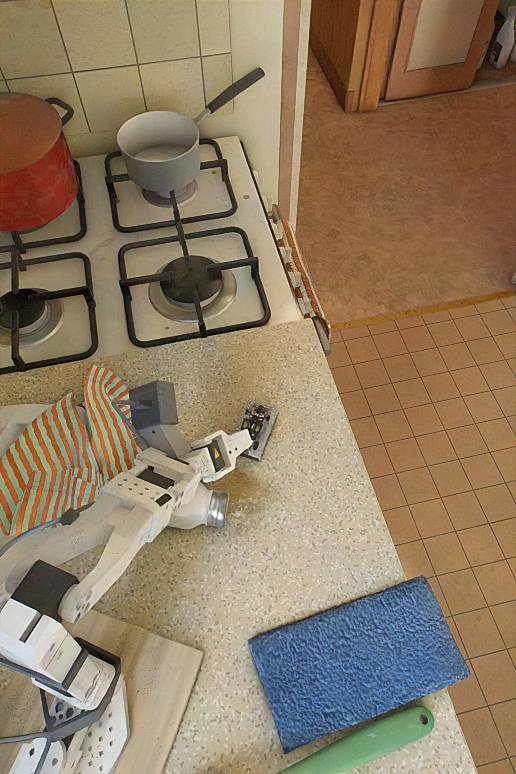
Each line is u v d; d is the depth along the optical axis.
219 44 0.933
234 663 0.552
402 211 2.210
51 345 0.811
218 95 0.944
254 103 1.042
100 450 0.641
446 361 1.827
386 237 2.134
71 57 0.899
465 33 2.407
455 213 2.202
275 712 0.520
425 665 0.540
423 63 2.474
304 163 2.372
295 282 0.961
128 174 0.937
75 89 0.940
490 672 1.348
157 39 0.905
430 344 1.864
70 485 0.621
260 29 0.937
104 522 0.414
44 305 0.821
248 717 0.528
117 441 0.658
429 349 1.853
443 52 2.454
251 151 1.126
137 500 0.431
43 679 0.362
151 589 0.589
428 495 1.582
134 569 0.600
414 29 2.335
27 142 0.802
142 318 0.837
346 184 2.299
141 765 0.502
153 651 0.549
